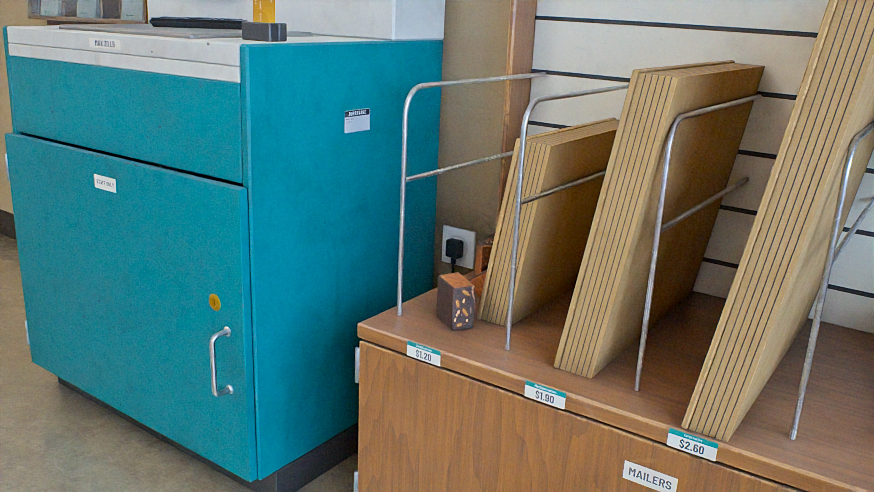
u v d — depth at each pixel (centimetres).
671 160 100.2
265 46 120.8
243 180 124.9
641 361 102.0
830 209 93.0
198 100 127.1
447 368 113.2
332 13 153.0
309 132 132.8
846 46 75.2
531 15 146.4
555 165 114.6
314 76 131.0
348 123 140.5
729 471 91.3
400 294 123.9
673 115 94.2
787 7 122.0
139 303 147.0
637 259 103.7
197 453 146.9
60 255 160.7
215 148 127.2
